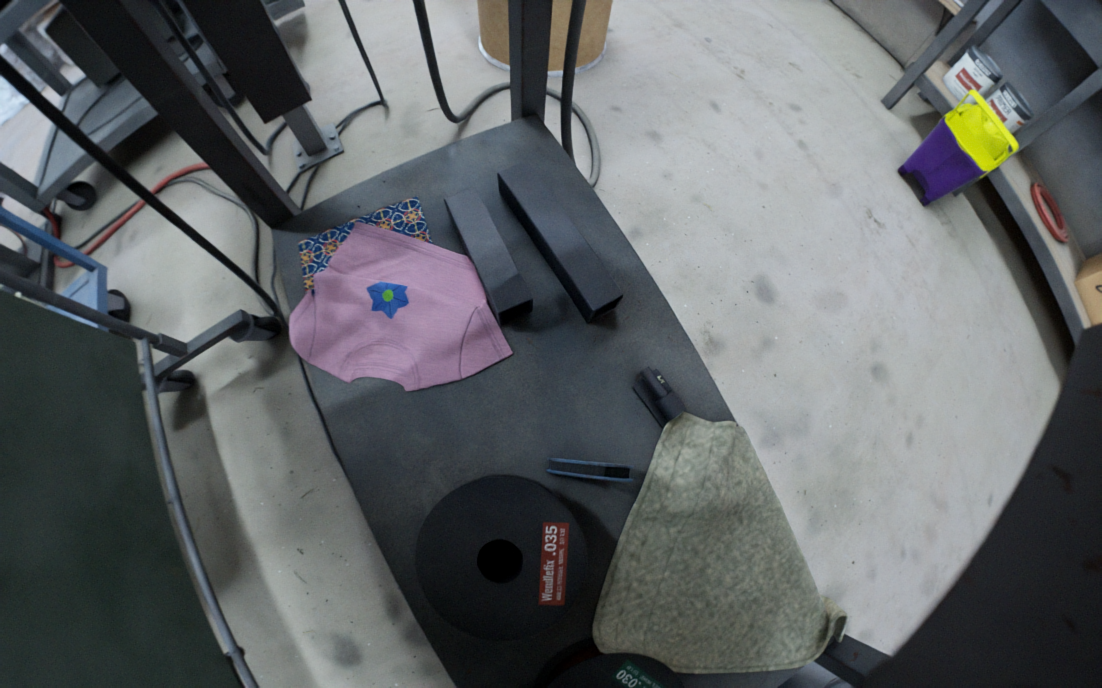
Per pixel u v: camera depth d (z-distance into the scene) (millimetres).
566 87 573
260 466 732
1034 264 962
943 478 743
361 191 596
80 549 278
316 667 627
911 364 822
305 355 523
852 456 761
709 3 1196
